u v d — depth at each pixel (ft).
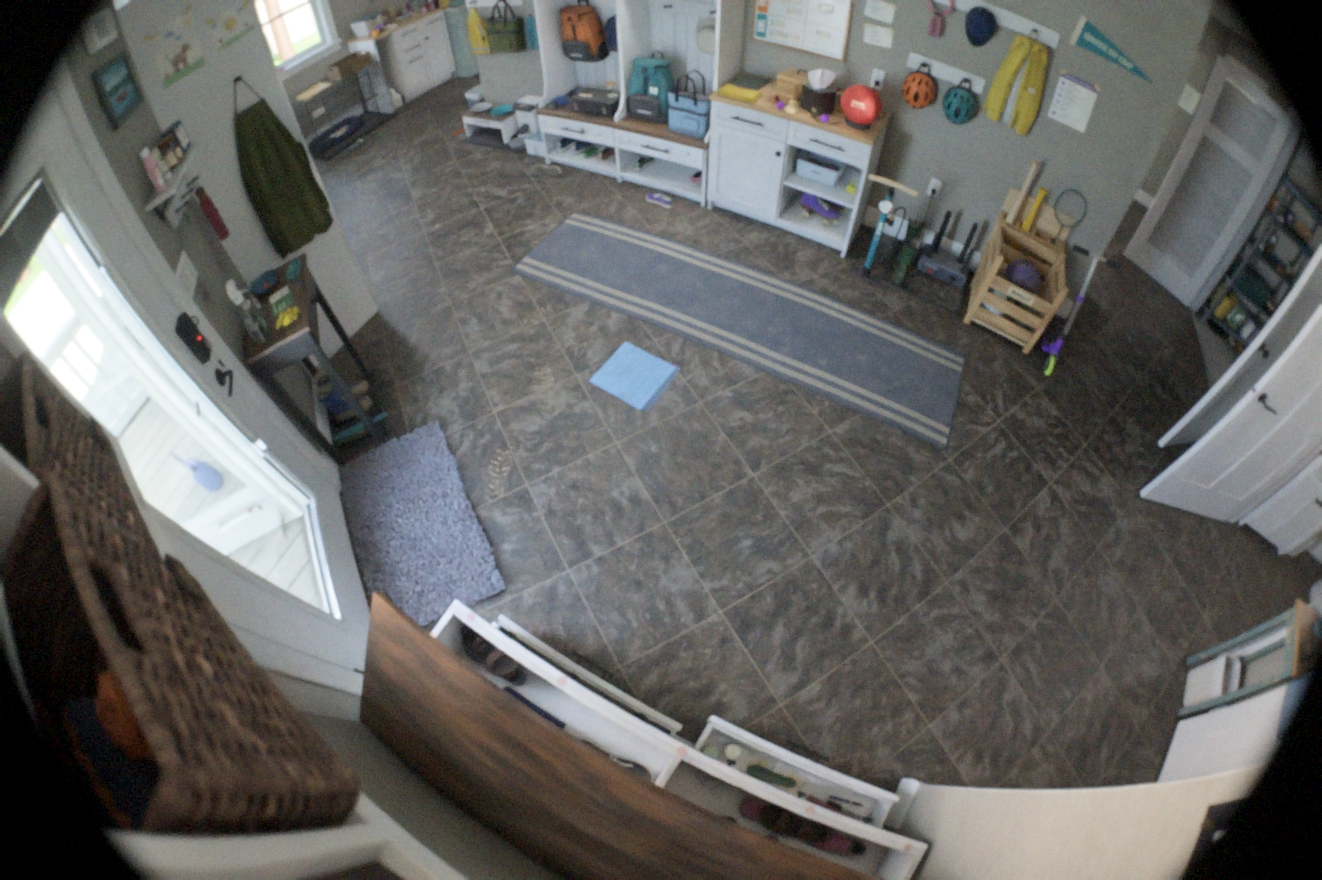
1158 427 7.384
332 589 5.154
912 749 4.988
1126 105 5.320
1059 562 6.154
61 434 0.875
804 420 7.609
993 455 7.201
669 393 7.898
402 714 3.692
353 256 8.006
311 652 3.967
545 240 9.985
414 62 14.147
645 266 9.464
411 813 2.941
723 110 8.502
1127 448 7.161
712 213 10.418
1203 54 7.211
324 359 5.760
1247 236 6.961
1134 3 3.951
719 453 7.327
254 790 0.503
